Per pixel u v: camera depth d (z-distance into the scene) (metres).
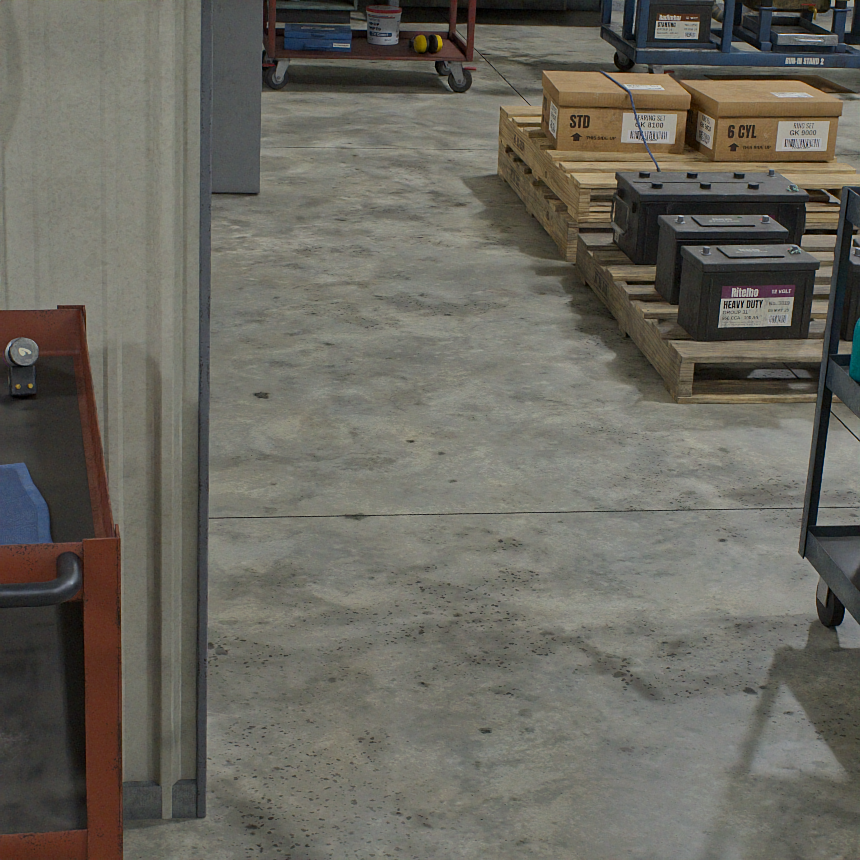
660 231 5.639
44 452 2.480
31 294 2.878
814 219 6.534
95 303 2.897
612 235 6.262
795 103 6.719
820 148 6.807
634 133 6.778
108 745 2.156
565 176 6.527
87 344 2.917
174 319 2.907
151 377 2.950
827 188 6.505
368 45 9.141
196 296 2.917
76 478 2.406
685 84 6.938
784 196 5.939
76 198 2.839
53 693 2.562
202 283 2.888
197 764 3.166
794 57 9.191
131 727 3.149
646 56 9.082
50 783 2.355
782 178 6.131
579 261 6.245
